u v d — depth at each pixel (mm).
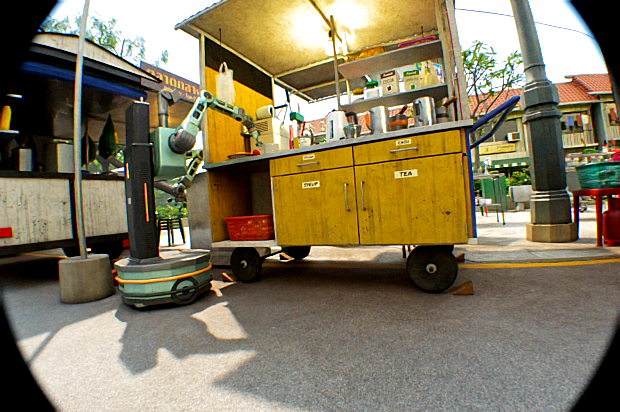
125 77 2759
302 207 1661
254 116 2541
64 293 1601
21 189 1959
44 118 3392
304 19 1996
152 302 1450
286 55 2488
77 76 1736
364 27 2145
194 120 1636
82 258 1744
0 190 1790
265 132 2329
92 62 2434
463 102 1282
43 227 2112
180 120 4344
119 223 2754
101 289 1706
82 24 1734
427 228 1371
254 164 1945
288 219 1704
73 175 2356
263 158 1755
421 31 2214
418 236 1391
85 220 2448
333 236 1584
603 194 1941
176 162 1635
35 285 2082
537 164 2490
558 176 2375
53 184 2205
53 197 2201
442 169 1332
